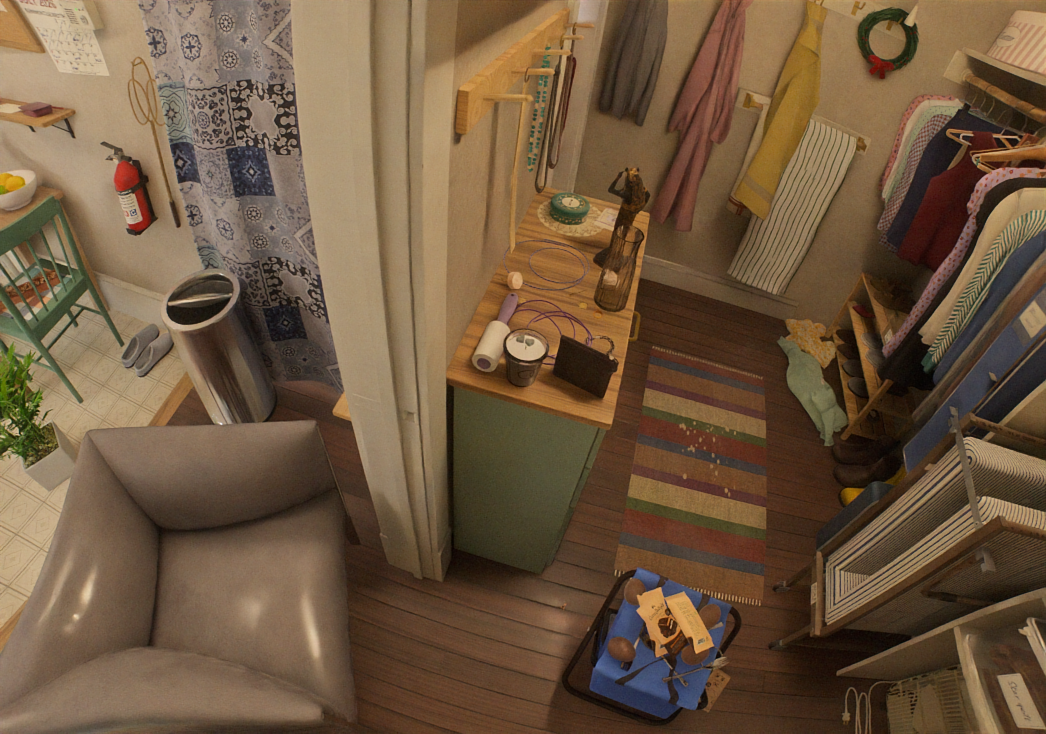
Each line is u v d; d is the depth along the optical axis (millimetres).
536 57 1012
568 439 1147
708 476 2068
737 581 1769
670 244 2700
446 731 1344
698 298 2822
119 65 1249
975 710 924
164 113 1275
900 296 2206
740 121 2142
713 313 2754
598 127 2359
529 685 1477
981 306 1189
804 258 2390
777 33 1802
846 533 1443
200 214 1572
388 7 477
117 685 727
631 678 1167
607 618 1433
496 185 1096
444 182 714
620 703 1456
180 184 1470
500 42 812
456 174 817
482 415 1166
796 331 2664
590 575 1755
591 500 1954
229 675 826
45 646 745
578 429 1113
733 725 1404
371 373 936
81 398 1875
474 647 1544
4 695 686
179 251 1827
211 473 1117
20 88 1400
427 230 705
